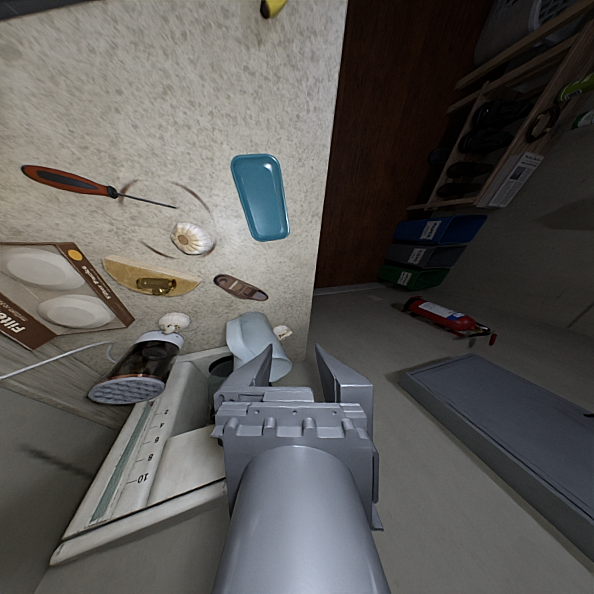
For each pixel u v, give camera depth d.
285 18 0.172
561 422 0.405
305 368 0.664
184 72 0.175
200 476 0.213
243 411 0.085
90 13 0.144
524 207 0.950
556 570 0.268
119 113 0.179
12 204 0.198
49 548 0.280
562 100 0.681
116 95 0.172
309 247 0.344
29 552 0.259
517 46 0.700
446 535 0.299
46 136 0.176
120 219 0.234
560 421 0.407
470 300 1.265
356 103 0.825
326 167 0.264
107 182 0.208
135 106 0.179
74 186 0.188
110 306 0.279
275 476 0.065
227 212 0.265
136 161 0.204
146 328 0.356
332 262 1.399
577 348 0.760
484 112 0.831
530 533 0.301
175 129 0.197
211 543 0.294
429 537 0.298
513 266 1.033
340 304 1.233
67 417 0.344
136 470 0.222
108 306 0.276
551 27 0.627
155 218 0.244
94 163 0.196
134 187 0.218
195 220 0.259
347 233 1.267
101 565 0.275
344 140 0.904
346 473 0.072
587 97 0.720
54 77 0.157
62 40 0.148
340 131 0.876
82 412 0.345
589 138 0.749
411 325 0.955
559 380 0.602
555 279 0.904
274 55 0.184
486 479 0.366
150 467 0.225
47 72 0.155
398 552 0.284
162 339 0.342
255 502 0.059
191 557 0.281
